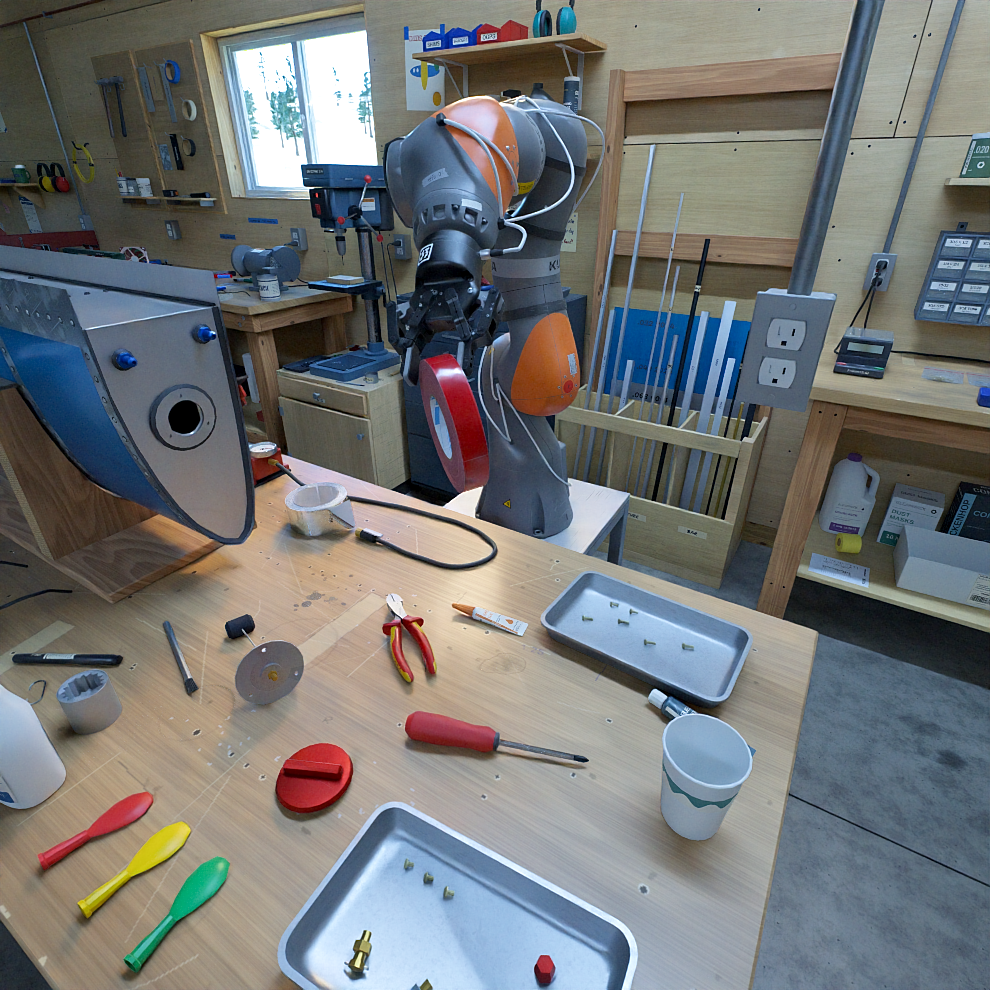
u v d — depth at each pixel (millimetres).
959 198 1740
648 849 528
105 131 3737
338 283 2566
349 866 495
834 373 1728
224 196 3402
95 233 4282
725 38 1877
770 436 2313
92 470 863
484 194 651
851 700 1767
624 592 832
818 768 1560
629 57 2039
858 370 1690
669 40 1958
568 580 885
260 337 2763
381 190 2590
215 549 954
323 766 570
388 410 2627
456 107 666
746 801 570
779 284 2080
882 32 1681
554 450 1286
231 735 634
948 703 1759
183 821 549
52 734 634
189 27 3026
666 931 470
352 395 2521
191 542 940
